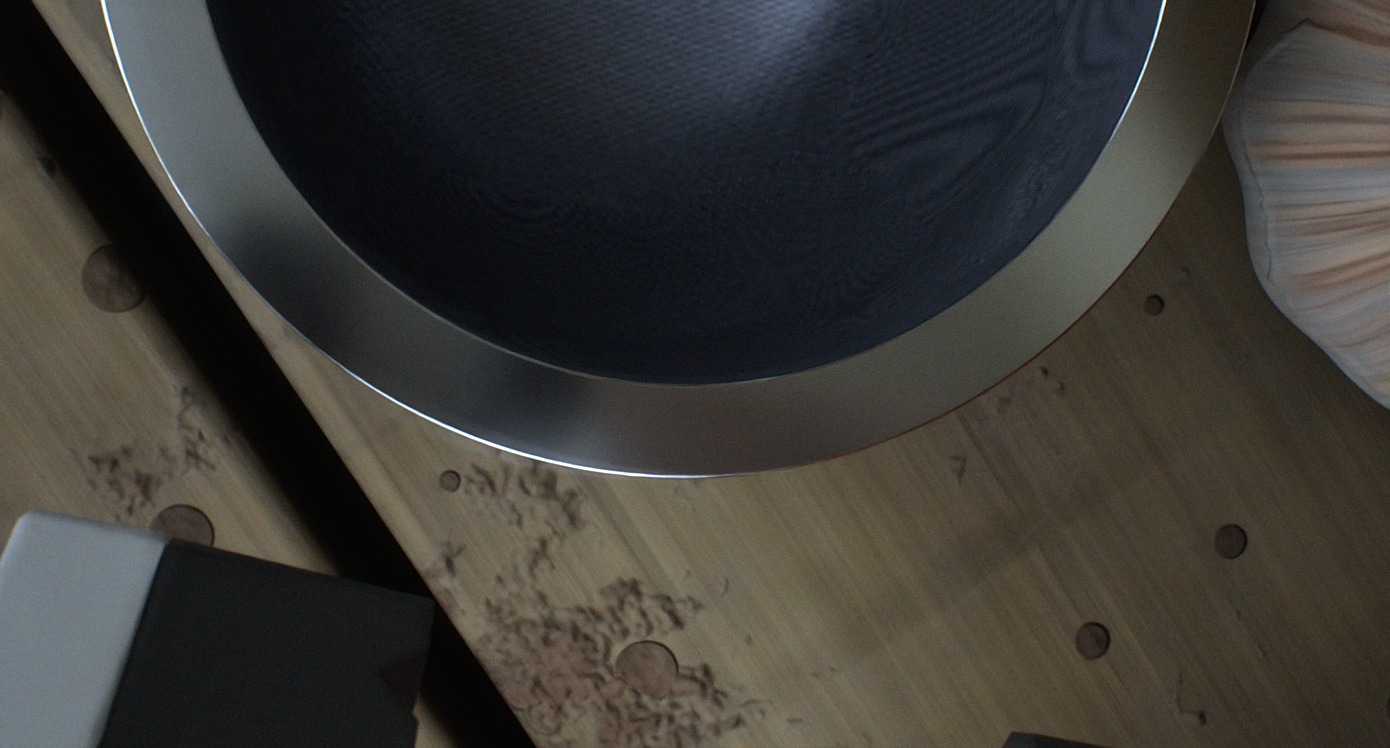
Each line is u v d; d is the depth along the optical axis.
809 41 0.244
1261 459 0.260
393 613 0.090
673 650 0.254
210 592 0.088
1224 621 0.262
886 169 0.233
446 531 0.249
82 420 0.243
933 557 0.257
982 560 0.257
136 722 0.080
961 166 0.224
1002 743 0.260
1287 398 0.260
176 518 0.245
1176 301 0.257
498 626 0.251
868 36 0.241
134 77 0.183
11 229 0.240
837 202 0.234
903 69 0.238
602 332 0.221
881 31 0.241
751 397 0.192
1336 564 0.263
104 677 0.082
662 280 0.231
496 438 0.190
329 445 0.387
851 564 0.256
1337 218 0.225
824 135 0.240
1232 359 0.259
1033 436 0.257
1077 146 0.201
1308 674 0.264
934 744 0.259
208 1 0.200
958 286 0.198
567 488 0.250
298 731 0.082
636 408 0.191
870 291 0.217
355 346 0.188
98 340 0.242
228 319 0.382
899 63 0.238
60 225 0.240
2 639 0.082
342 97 0.231
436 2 0.240
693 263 0.233
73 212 0.241
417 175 0.233
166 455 0.245
